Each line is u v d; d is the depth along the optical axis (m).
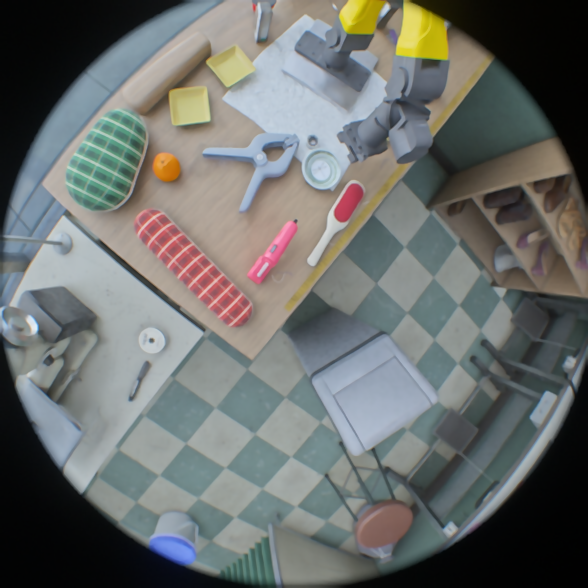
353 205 0.626
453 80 0.681
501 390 1.877
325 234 0.629
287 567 1.240
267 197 0.612
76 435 0.582
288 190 0.620
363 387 0.881
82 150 0.457
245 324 0.626
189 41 0.506
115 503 1.448
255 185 0.569
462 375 1.850
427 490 1.876
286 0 0.576
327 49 0.549
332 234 0.631
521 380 1.862
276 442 1.617
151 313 0.714
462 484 1.499
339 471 1.722
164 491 1.506
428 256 1.712
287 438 1.629
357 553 1.837
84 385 0.691
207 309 0.607
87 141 0.458
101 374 0.699
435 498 1.779
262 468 1.615
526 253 1.394
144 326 0.713
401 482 1.765
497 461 1.607
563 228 1.053
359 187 0.626
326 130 0.625
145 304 0.709
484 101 1.107
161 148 0.559
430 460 1.868
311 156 0.609
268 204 0.614
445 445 1.883
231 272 0.611
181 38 0.541
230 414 1.548
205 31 0.549
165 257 0.527
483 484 1.569
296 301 0.644
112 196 0.489
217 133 0.579
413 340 1.741
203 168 0.580
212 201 0.590
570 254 1.093
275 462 1.628
